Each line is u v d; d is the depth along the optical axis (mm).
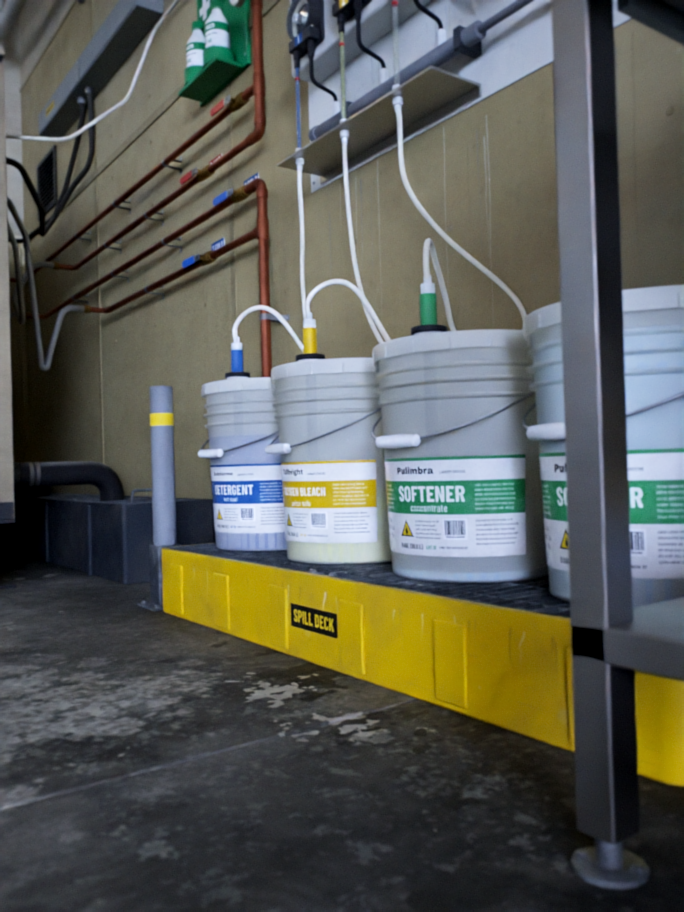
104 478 2617
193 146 2563
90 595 2102
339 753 898
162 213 2770
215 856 668
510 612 948
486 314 1514
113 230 3185
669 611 660
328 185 1940
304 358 1490
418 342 1170
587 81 612
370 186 1803
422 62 1561
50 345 2960
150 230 2870
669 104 1197
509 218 1463
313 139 1887
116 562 2327
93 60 3043
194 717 1043
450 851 665
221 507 1737
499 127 1479
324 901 594
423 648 1078
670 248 1200
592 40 614
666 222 1205
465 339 1143
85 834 715
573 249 625
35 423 4211
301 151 1796
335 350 1927
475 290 1537
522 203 1437
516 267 1451
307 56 1854
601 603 609
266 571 1425
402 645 1114
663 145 1207
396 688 1127
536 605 979
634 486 909
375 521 1426
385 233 1762
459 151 1567
